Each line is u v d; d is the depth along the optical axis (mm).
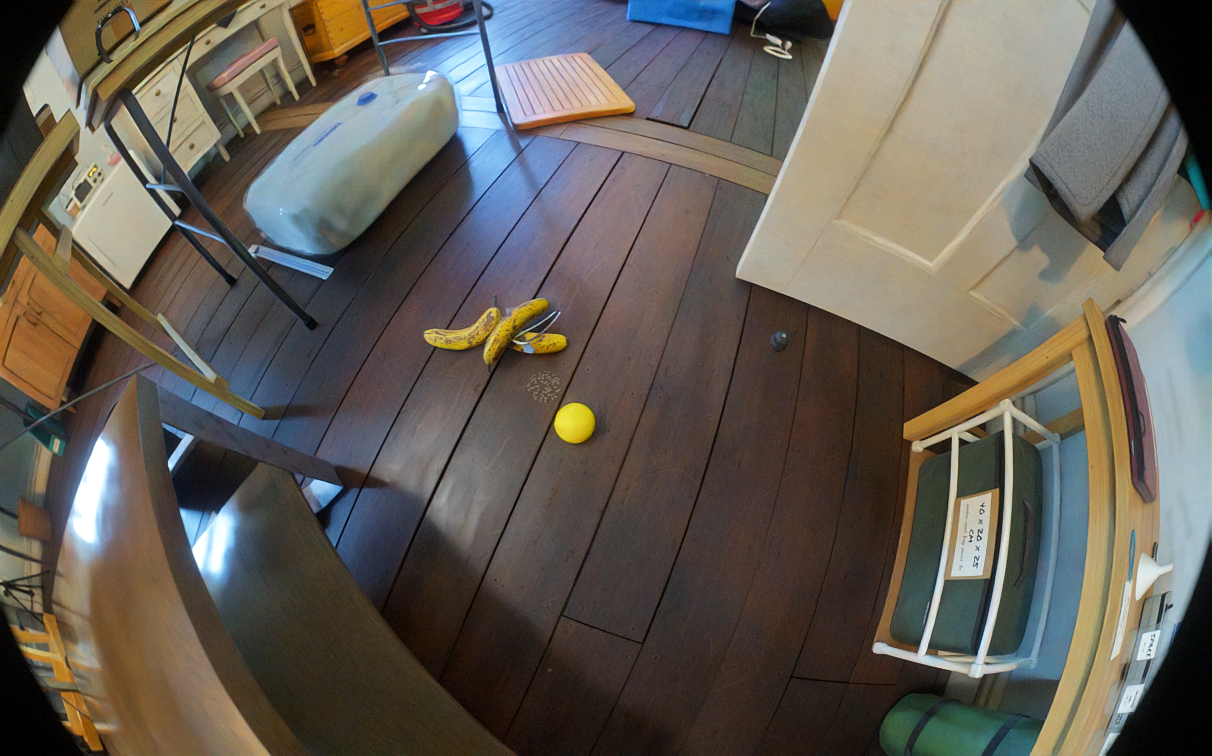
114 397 646
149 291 845
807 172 487
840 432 640
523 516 588
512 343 685
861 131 384
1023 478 354
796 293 732
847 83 335
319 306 763
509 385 681
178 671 102
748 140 1025
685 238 830
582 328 730
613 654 494
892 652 404
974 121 268
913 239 493
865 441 631
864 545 548
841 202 504
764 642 491
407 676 343
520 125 1007
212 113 1112
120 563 126
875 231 524
